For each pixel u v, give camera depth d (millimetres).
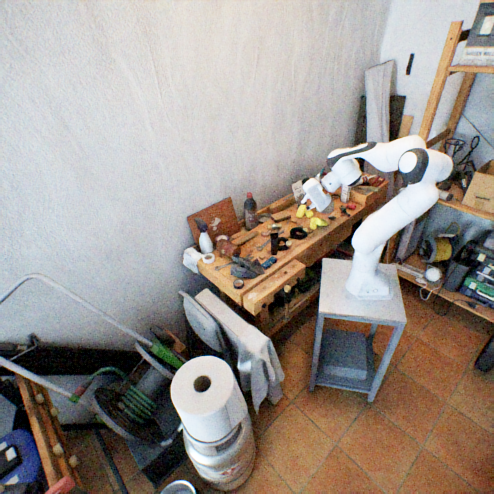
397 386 1881
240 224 1874
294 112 1832
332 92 1997
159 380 1359
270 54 1533
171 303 1826
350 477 1535
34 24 912
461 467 1550
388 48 2140
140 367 1758
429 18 1905
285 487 1515
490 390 1838
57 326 1382
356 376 1763
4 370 1268
